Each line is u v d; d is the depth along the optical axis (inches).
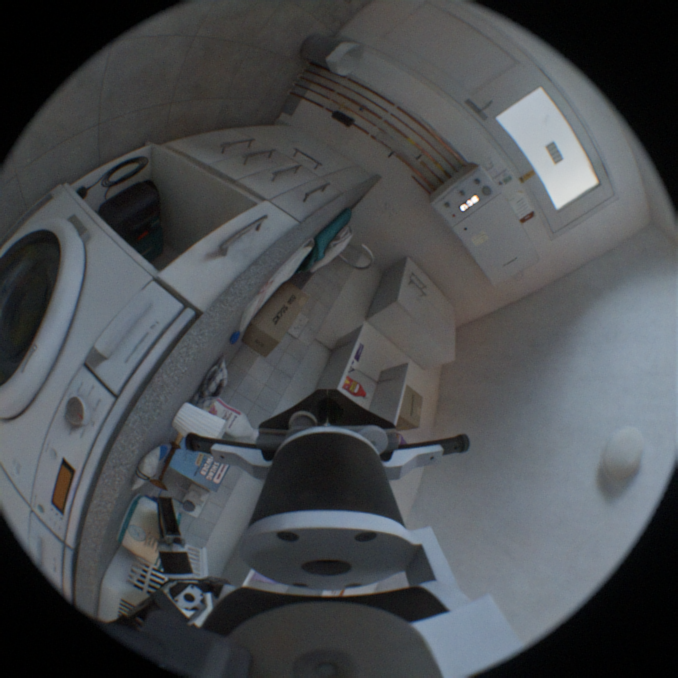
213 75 11.49
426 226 50.59
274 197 22.41
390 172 42.51
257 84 19.89
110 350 8.86
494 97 13.58
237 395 33.35
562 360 29.89
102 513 4.25
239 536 23.55
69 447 5.10
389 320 52.11
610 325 18.04
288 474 2.44
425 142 32.27
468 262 52.57
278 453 3.33
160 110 11.40
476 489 32.60
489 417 42.25
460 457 42.31
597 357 20.31
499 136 21.51
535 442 27.26
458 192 31.52
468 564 19.38
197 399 18.46
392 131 33.04
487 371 50.96
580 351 25.53
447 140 28.64
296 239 19.12
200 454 22.38
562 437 21.76
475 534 24.29
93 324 8.78
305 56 16.13
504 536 18.77
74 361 7.25
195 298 13.89
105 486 5.31
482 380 50.93
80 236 7.81
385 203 50.29
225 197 21.75
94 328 8.78
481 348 57.55
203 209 24.28
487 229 34.42
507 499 24.61
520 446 30.09
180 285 13.49
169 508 8.69
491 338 55.68
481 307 61.58
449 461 44.23
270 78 19.94
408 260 57.91
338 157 39.49
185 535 18.83
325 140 40.26
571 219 23.74
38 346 4.45
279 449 3.50
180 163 18.07
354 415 5.39
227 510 24.92
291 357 41.13
